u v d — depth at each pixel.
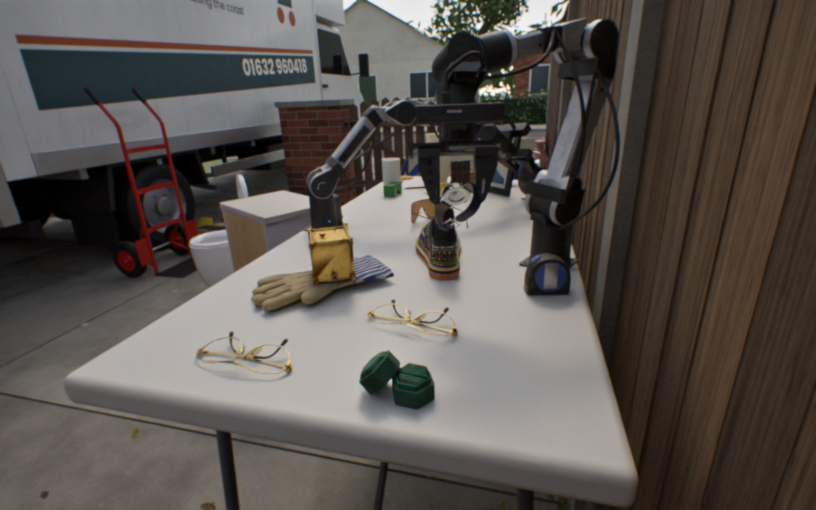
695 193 0.531
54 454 1.426
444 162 1.659
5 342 2.137
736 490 0.396
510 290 0.762
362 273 0.799
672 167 0.615
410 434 0.448
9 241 3.823
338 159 1.101
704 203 0.501
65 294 2.668
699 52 0.542
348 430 0.462
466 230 1.109
